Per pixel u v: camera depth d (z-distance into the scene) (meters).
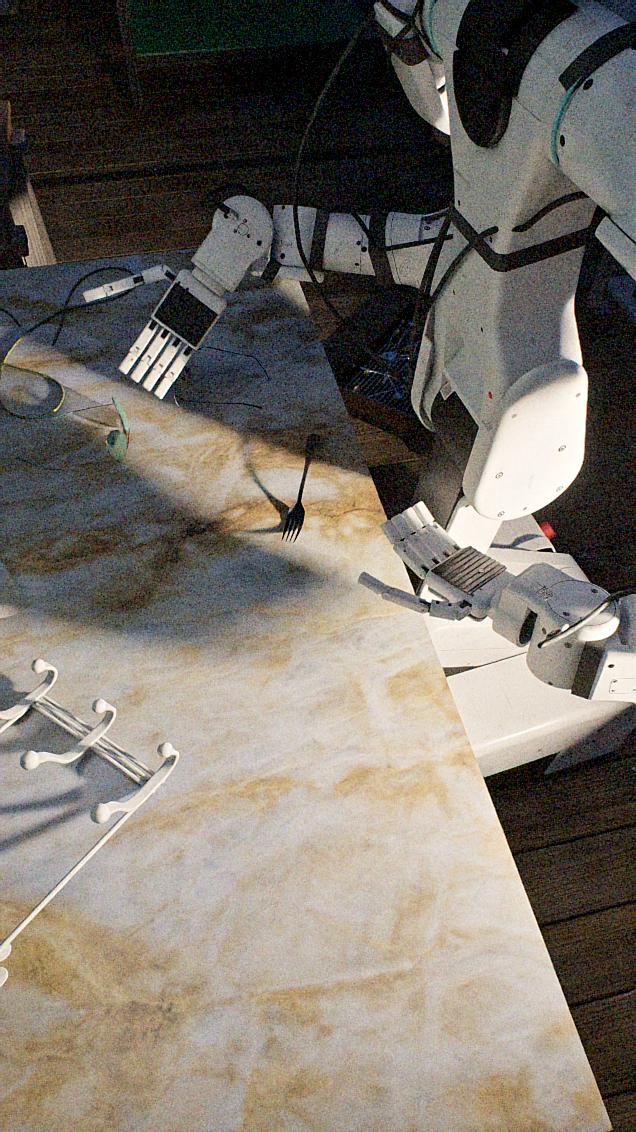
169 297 1.049
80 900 0.765
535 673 0.815
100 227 2.991
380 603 0.986
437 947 0.744
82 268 1.433
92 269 1.432
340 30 3.627
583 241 0.742
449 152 3.403
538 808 1.628
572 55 0.554
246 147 3.404
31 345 1.294
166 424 1.182
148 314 1.350
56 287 1.395
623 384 2.465
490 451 0.883
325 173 3.274
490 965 0.735
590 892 1.527
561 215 0.702
